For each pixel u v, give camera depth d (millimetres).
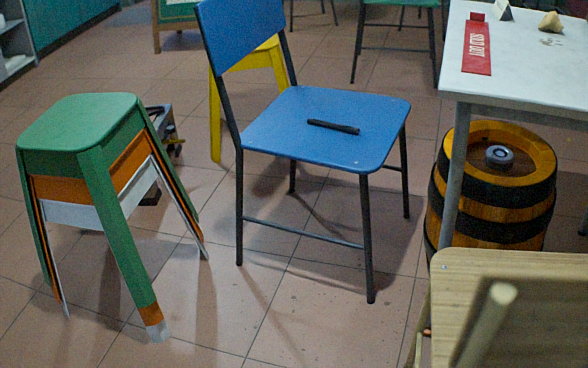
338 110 1396
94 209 1150
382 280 1472
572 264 848
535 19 1145
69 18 3650
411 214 1701
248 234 1690
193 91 2648
